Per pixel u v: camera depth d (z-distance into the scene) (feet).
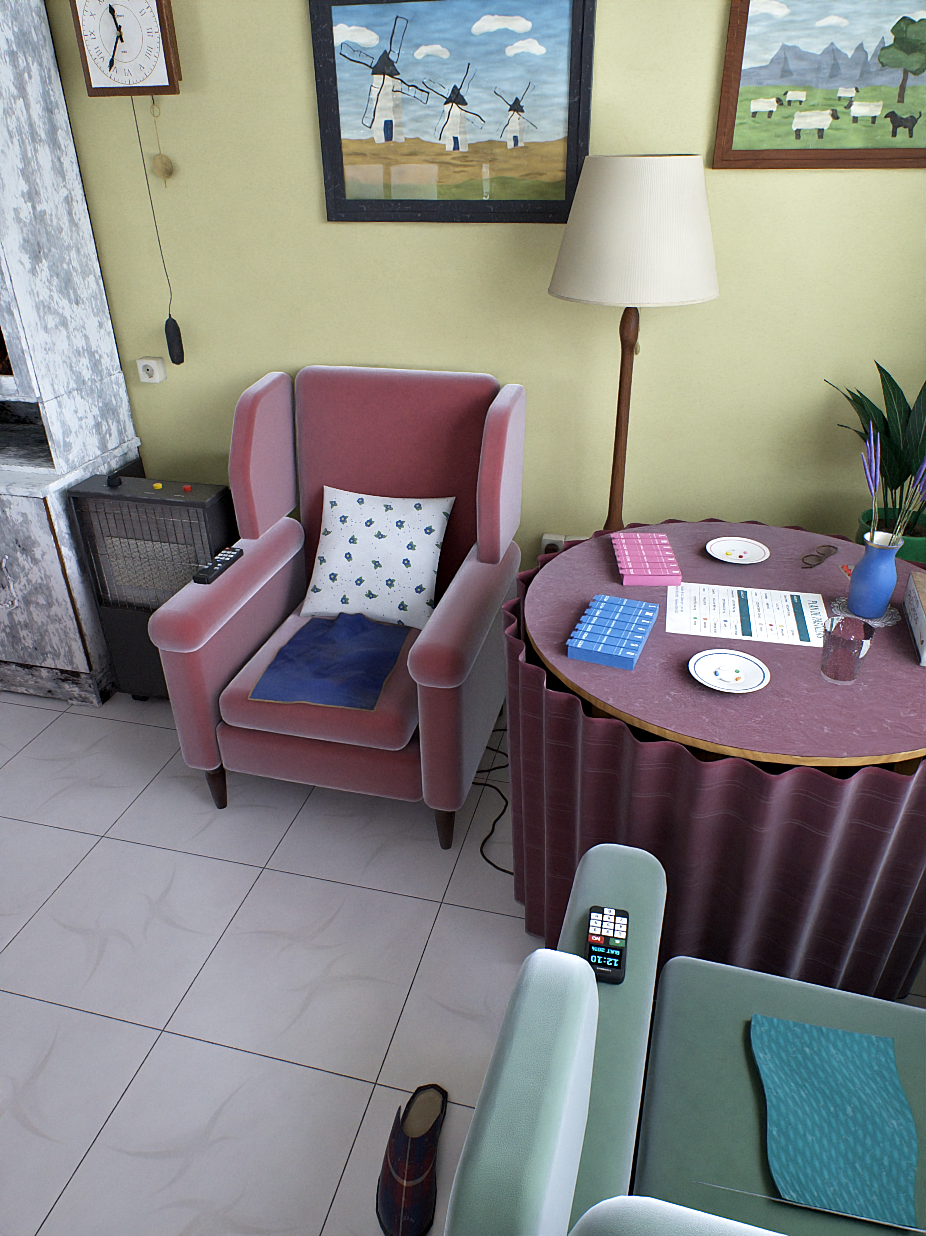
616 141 6.486
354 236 7.313
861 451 7.119
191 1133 5.044
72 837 7.192
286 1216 4.651
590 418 7.558
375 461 7.639
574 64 6.265
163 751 8.181
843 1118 3.648
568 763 4.952
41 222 7.211
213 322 8.016
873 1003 4.200
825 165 6.163
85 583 8.280
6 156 6.779
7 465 7.899
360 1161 4.894
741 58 6.002
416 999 5.804
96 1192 4.769
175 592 8.017
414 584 7.330
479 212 6.901
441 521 7.456
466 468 7.488
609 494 7.853
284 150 7.119
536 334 7.325
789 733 4.321
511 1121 1.854
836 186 6.272
